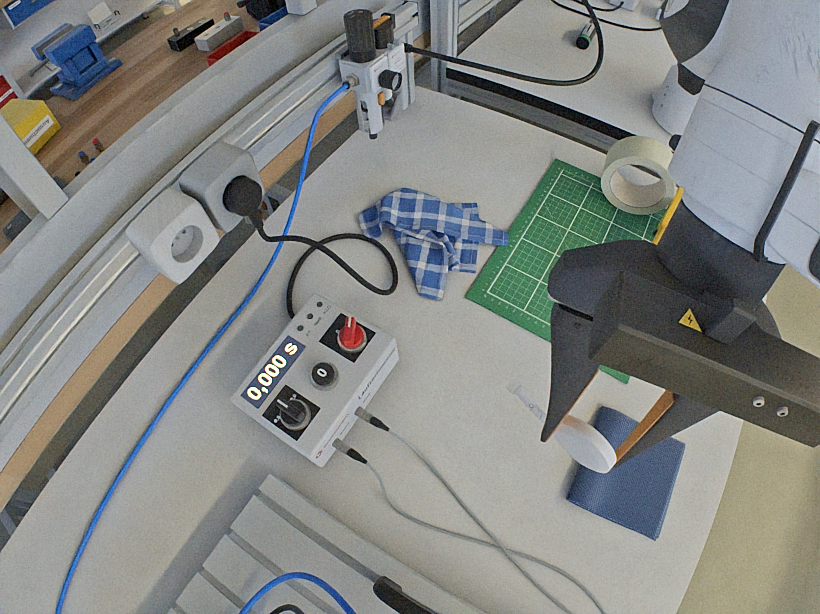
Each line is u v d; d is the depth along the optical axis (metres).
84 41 0.764
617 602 0.361
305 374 0.443
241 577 0.375
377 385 0.477
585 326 0.231
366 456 0.459
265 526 0.399
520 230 0.586
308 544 0.389
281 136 0.613
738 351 0.140
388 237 0.598
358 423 0.478
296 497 0.412
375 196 0.637
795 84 0.113
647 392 0.466
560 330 0.239
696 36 0.169
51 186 0.355
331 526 0.396
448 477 0.442
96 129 0.731
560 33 0.861
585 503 0.404
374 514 0.429
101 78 0.835
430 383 0.494
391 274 0.569
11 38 2.300
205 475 0.457
